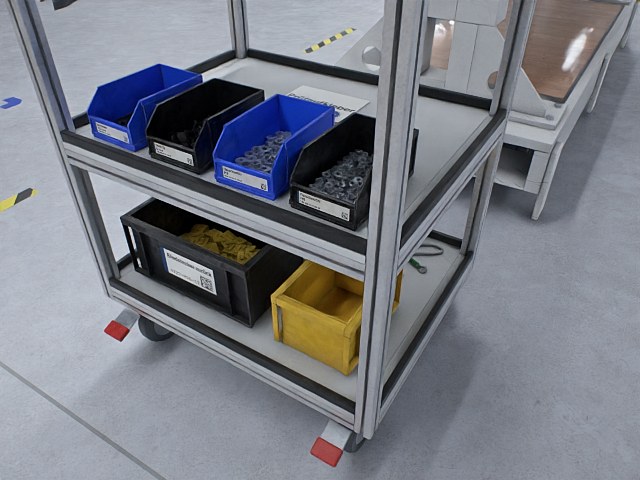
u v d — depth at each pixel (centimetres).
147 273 105.0
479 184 101.6
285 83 105.4
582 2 256.8
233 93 86.7
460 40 149.0
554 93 165.3
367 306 66.2
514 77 87.7
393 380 84.3
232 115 78.8
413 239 66.1
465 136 86.6
